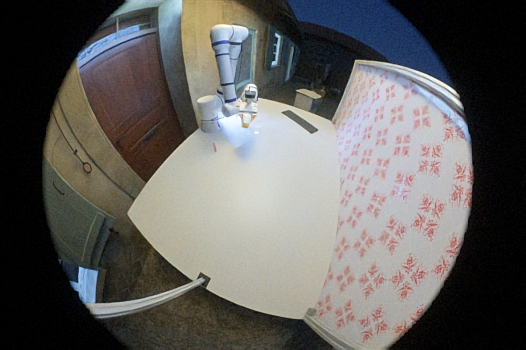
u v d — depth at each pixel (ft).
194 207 2.068
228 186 2.376
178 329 1.487
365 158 1.759
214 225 1.927
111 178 1.692
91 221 0.888
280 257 1.696
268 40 5.702
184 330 1.551
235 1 1.636
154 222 1.771
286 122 3.849
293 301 1.237
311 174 2.680
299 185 2.494
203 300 2.738
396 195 0.830
